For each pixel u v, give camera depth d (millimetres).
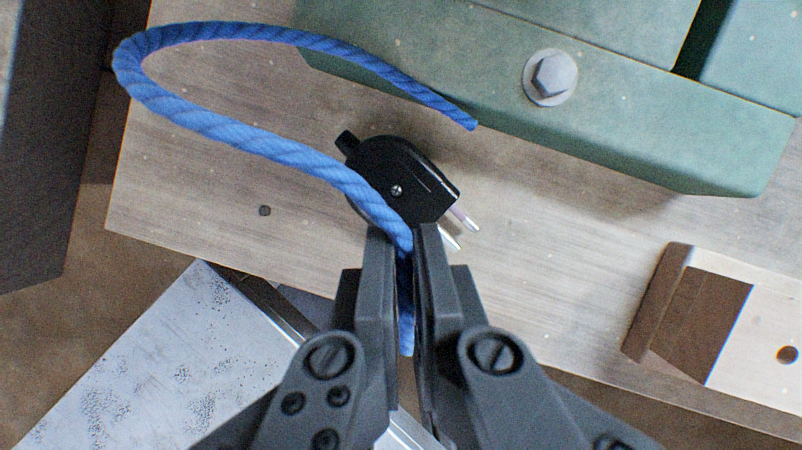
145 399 299
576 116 126
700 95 125
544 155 162
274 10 153
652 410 1113
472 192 165
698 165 128
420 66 123
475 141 161
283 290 795
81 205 1018
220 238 168
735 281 132
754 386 132
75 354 1085
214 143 162
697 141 127
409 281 92
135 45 79
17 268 156
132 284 1052
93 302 1060
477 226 157
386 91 151
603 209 166
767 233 168
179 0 153
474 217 167
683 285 153
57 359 1087
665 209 166
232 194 165
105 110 220
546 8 121
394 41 122
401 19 121
